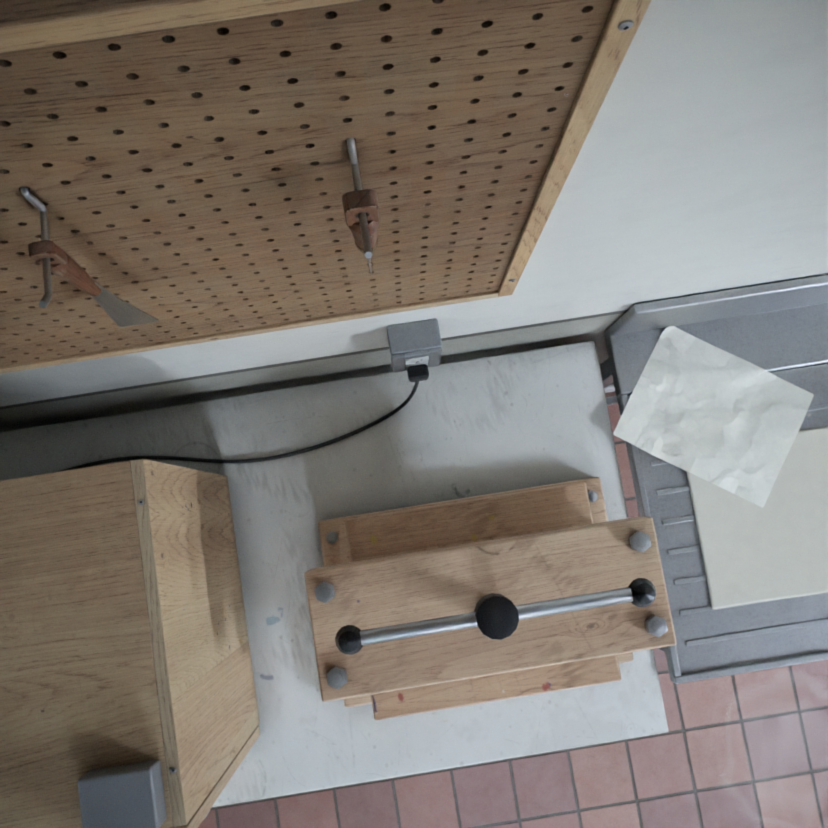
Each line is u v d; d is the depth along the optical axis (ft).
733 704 7.174
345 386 4.580
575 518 3.909
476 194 2.056
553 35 1.393
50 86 1.310
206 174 1.708
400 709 3.807
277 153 1.664
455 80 1.489
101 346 2.938
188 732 3.120
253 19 1.222
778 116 2.090
